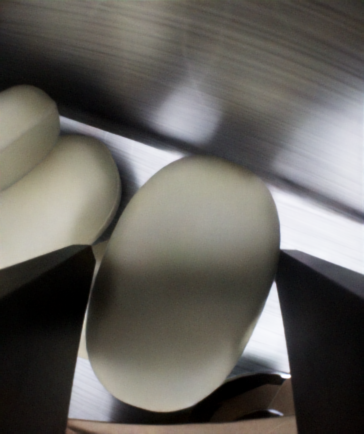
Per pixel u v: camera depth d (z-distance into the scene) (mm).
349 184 97
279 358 143
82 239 122
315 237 141
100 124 150
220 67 57
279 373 142
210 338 88
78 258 92
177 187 90
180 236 89
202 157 98
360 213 133
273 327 143
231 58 52
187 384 88
